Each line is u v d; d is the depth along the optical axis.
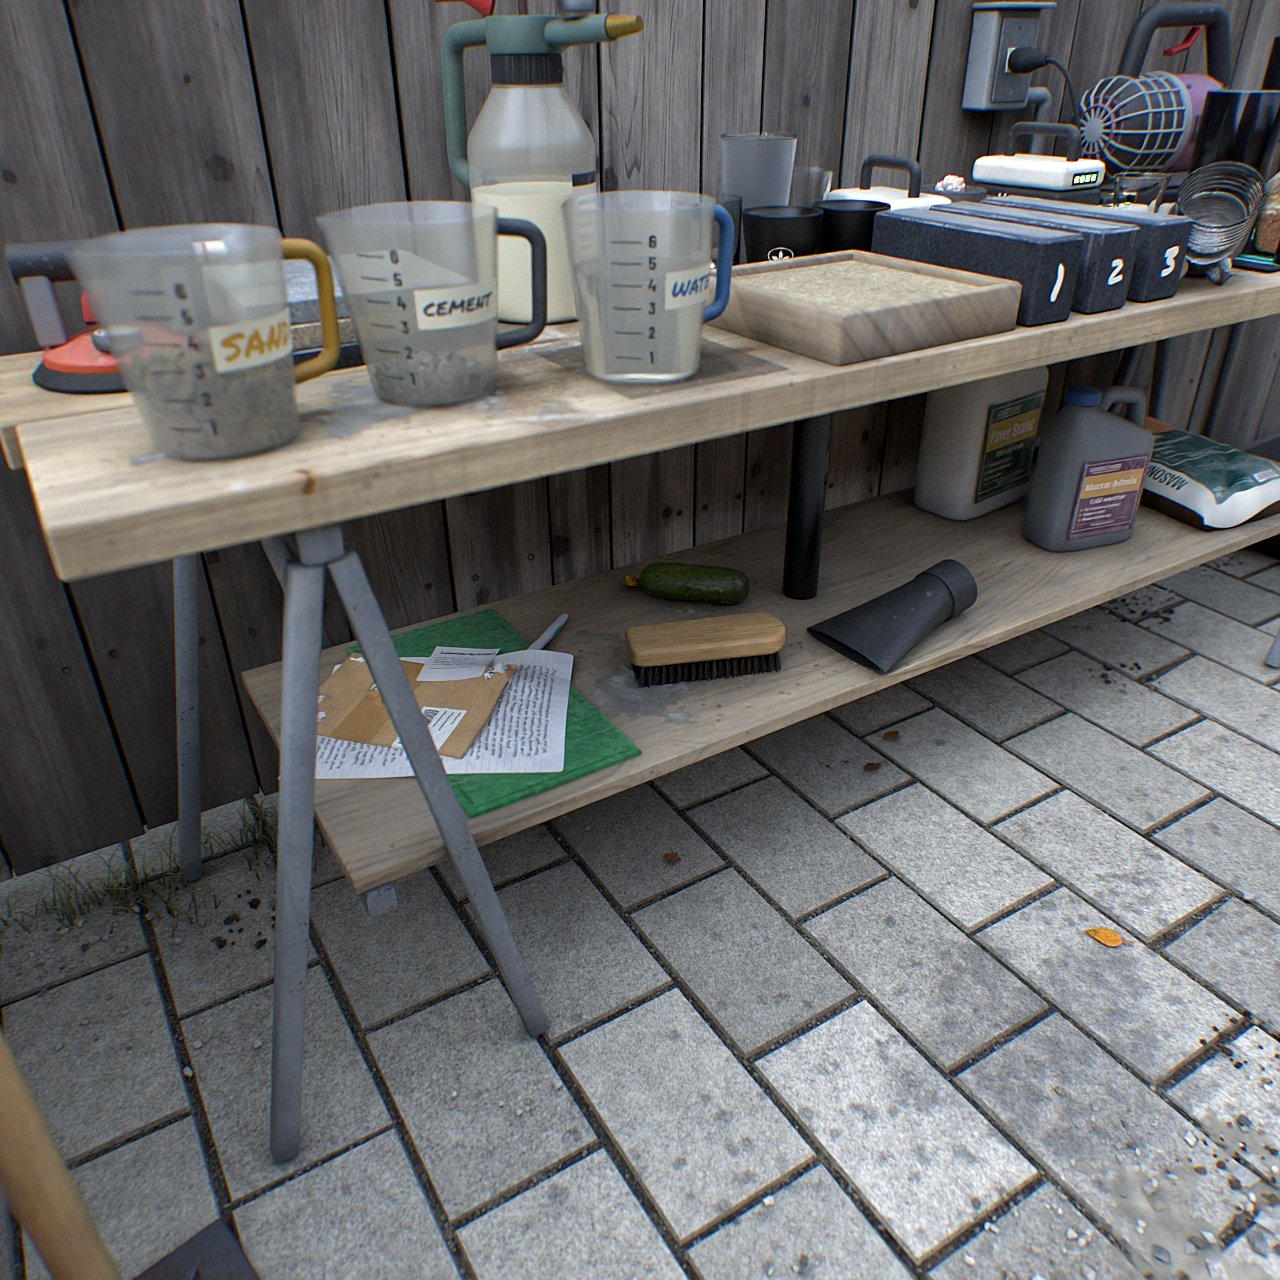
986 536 1.464
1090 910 1.200
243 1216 0.892
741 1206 0.902
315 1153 0.946
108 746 1.180
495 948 0.961
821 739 1.503
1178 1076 1.011
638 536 1.460
